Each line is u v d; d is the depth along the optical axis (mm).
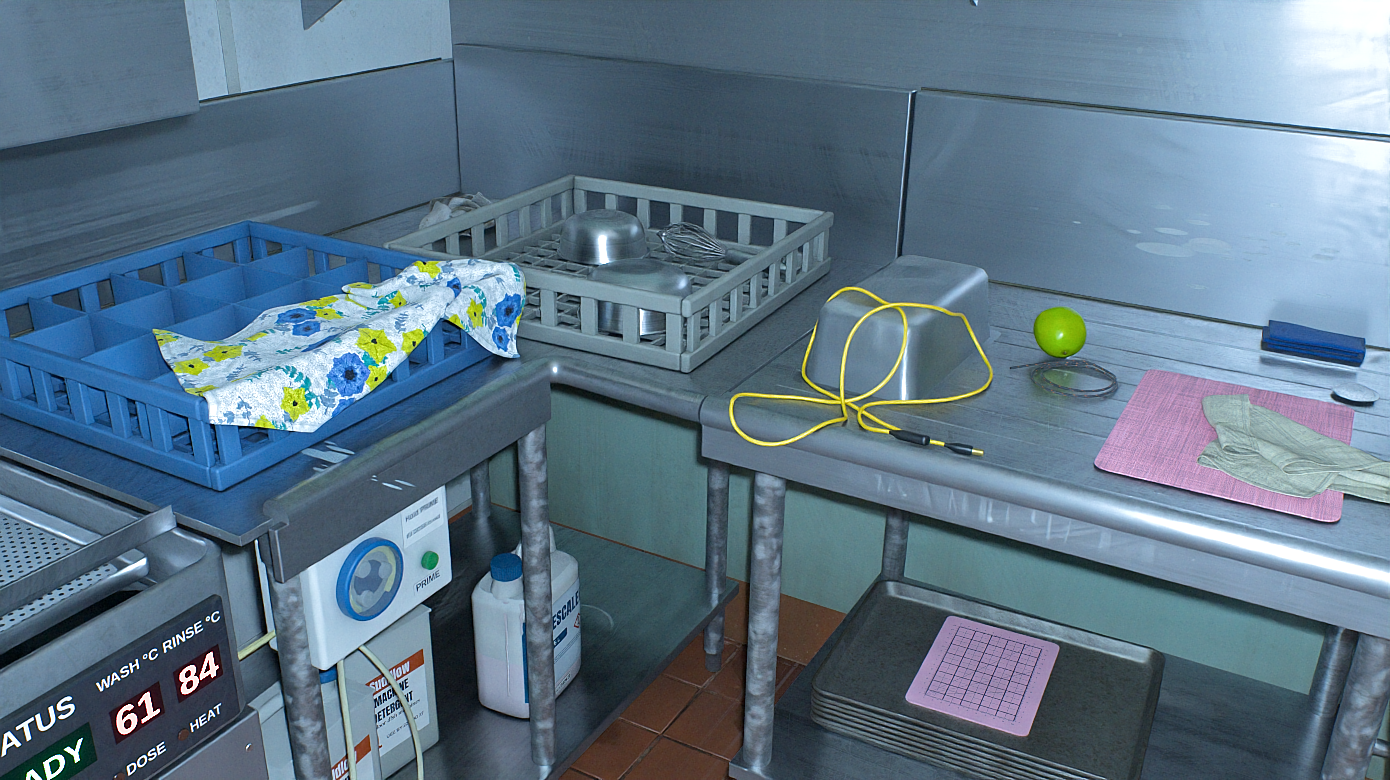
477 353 1565
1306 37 1610
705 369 1563
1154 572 1225
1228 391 1516
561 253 1967
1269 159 1652
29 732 996
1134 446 1365
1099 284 1825
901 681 1763
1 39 847
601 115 2162
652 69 2078
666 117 2097
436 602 2263
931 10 1843
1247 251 1706
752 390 1503
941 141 1870
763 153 2028
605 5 2121
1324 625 1867
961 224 1900
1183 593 1963
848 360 1498
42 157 1615
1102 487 1271
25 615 1143
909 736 1661
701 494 2390
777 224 1957
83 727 1042
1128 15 1709
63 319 1498
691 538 2442
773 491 1501
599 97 2151
